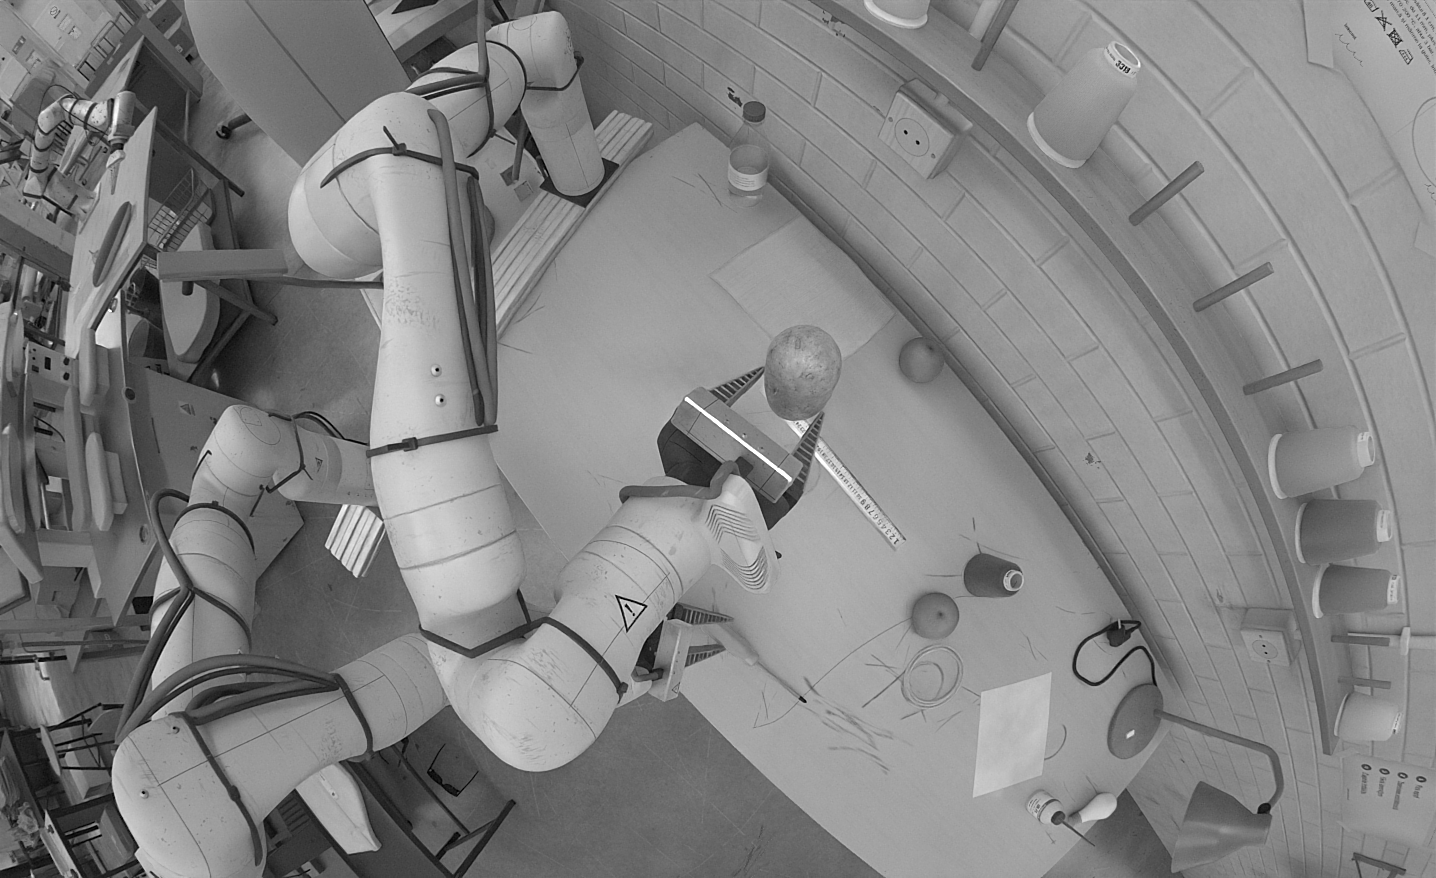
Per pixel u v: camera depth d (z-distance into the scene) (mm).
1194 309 289
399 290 204
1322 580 229
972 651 665
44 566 473
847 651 668
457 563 210
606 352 753
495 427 237
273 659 194
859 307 772
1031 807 580
